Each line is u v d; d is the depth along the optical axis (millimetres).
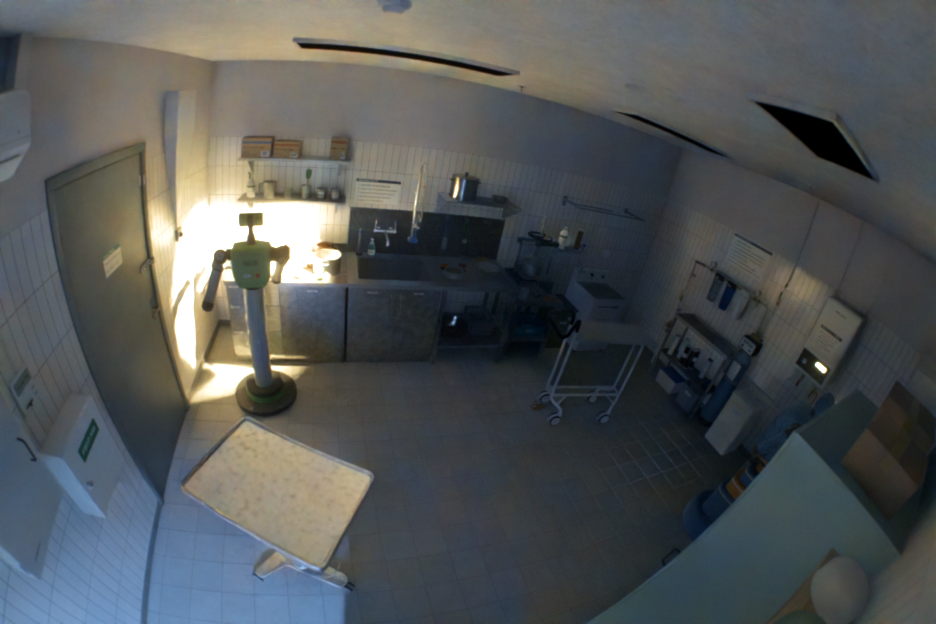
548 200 3948
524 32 1053
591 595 1868
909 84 228
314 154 3047
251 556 1694
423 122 3187
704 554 974
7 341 611
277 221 3241
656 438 3298
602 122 3635
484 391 3558
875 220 1626
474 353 4067
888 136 457
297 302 2999
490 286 3497
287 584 1618
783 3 300
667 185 4280
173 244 2241
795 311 2762
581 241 4338
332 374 3325
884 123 419
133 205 1578
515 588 1890
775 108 781
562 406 3537
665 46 768
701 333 3645
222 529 1775
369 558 1916
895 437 556
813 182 1800
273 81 2598
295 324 3092
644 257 4760
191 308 2688
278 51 2006
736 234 3425
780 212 2879
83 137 962
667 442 3262
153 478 1707
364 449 2671
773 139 1277
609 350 4639
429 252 3865
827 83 459
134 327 1689
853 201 1544
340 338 3293
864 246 2024
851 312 1978
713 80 886
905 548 336
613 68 1241
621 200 4204
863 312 2055
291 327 3094
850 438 747
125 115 1273
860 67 310
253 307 2435
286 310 3003
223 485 1227
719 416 3242
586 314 4193
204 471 1248
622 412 3588
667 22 602
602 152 3820
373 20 1148
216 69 2357
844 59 328
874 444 554
